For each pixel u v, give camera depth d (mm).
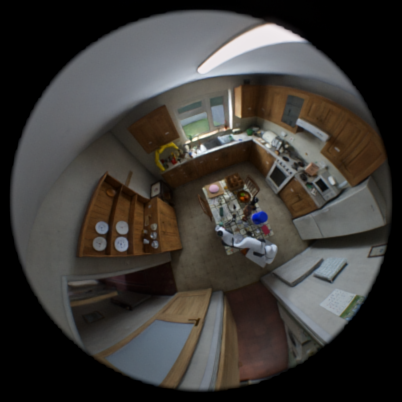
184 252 1945
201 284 1510
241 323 844
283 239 1451
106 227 802
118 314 580
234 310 1056
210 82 964
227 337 384
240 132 2022
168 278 1711
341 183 507
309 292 347
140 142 1488
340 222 432
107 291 1369
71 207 440
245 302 1093
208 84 999
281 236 1495
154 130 1397
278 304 792
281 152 1394
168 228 1762
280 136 1447
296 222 1383
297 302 349
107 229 803
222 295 1198
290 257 1226
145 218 1615
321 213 761
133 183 1687
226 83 994
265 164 1902
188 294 1322
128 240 1051
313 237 943
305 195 1054
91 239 564
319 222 810
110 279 1929
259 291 1129
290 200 1473
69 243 323
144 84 341
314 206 901
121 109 580
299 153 1187
